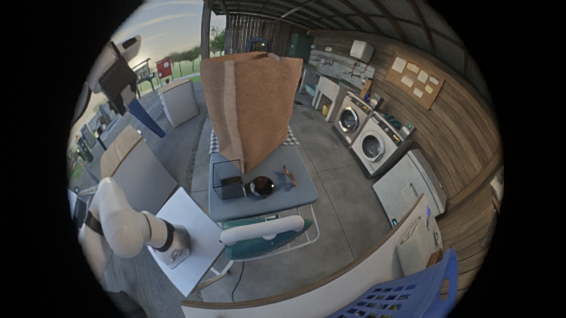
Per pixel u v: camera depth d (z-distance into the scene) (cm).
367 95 150.6
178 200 45.0
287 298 20.6
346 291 22.0
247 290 71.9
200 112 213.3
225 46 257.6
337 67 232.9
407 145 123.3
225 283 71.5
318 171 164.8
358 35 135.6
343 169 175.2
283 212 124.6
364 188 160.3
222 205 35.0
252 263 89.2
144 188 69.0
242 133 29.0
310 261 97.2
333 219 127.0
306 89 310.8
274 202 38.8
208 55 110.9
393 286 14.2
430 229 35.3
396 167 118.5
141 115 10.3
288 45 316.2
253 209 36.2
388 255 28.8
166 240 23.8
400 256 26.3
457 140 48.0
